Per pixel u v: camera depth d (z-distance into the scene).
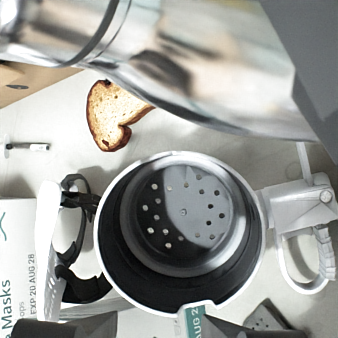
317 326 0.325
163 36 0.132
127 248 0.347
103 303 0.393
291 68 0.160
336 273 0.317
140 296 0.301
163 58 0.137
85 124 0.476
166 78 0.144
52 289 0.336
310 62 0.052
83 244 0.478
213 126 0.179
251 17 0.144
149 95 0.154
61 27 0.110
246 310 0.361
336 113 0.051
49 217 0.264
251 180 0.360
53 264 0.385
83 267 0.478
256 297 0.356
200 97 0.154
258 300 0.355
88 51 0.122
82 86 0.479
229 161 0.372
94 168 0.467
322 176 0.300
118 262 0.316
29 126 0.536
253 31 0.146
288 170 0.341
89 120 0.458
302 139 0.218
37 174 0.526
